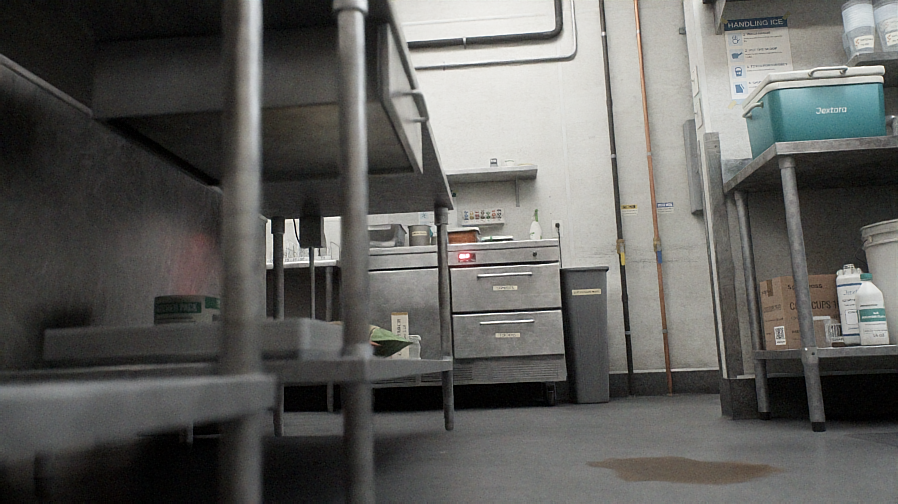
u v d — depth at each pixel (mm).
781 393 2624
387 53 1252
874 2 2835
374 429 2824
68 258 1557
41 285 1460
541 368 3768
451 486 1426
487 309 3798
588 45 4784
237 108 778
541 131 4716
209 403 598
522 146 4710
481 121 4759
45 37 1274
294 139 1469
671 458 1685
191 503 1354
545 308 3791
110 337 1163
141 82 1278
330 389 4141
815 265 2694
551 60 4787
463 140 4748
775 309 2466
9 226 1373
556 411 3417
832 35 2827
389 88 1242
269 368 998
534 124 4727
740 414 2624
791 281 2411
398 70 1357
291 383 993
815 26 2838
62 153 1555
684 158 4614
